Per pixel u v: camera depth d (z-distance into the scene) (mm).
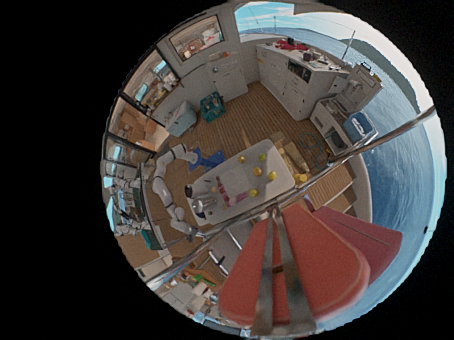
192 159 842
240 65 981
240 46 735
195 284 340
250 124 1507
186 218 1244
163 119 1068
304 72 684
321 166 1381
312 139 1452
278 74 1063
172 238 1125
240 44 691
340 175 1604
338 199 1769
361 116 894
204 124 1536
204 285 375
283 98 1434
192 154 839
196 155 902
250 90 1656
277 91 1448
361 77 483
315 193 1561
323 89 891
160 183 356
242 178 744
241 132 1482
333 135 1269
